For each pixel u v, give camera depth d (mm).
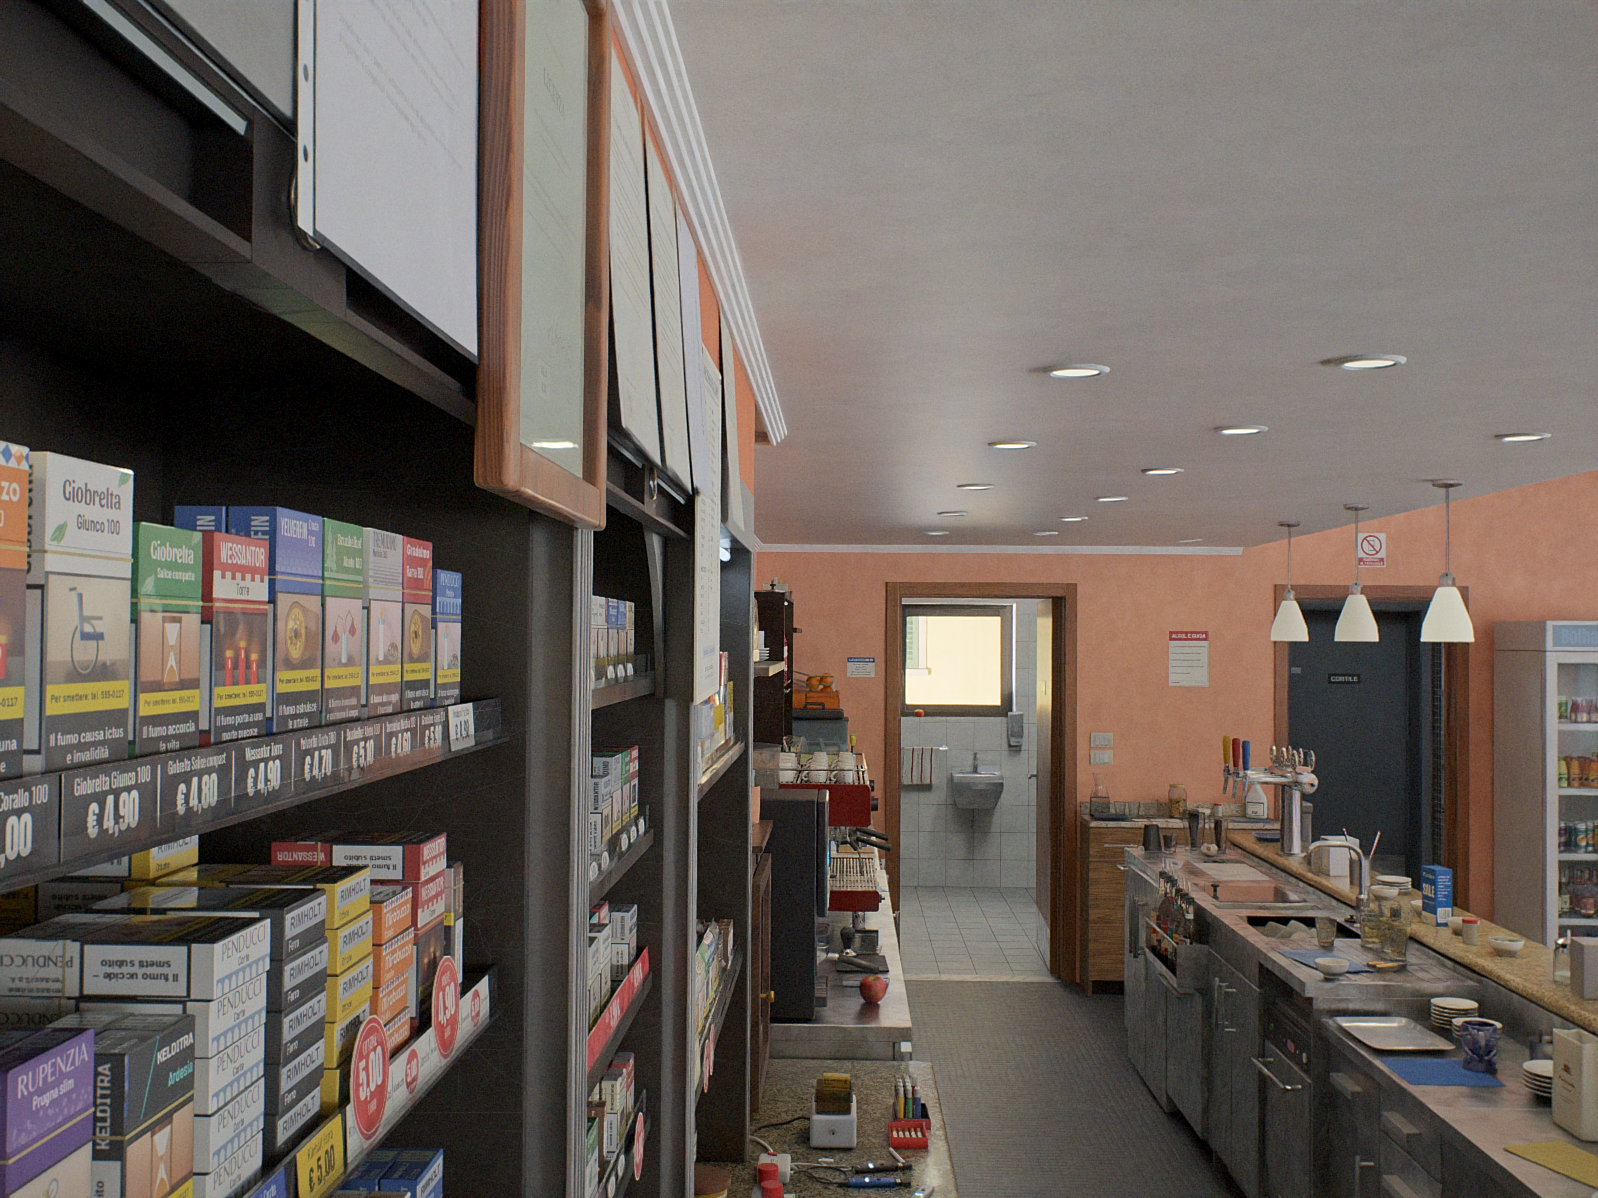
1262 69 1364
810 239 1957
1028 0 1220
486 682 1045
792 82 1405
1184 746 8262
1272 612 8263
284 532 659
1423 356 2722
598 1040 1461
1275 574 8267
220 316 811
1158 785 8262
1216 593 8275
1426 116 1482
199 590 574
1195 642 8271
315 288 539
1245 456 4211
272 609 651
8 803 425
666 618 1853
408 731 816
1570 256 2012
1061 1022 7383
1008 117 1494
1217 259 2043
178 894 695
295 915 674
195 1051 586
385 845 879
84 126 414
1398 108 1460
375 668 787
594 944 1487
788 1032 3719
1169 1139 5662
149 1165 532
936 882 11418
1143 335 2555
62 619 470
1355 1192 3860
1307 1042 4285
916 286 2213
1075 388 3098
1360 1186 3952
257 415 1054
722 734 2644
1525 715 7794
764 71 1378
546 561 1058
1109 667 8284
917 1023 7342
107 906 663
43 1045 476
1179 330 2511
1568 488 8228
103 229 638
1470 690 8221
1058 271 2116
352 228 553
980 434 3803
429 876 895
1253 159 1618
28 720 460
